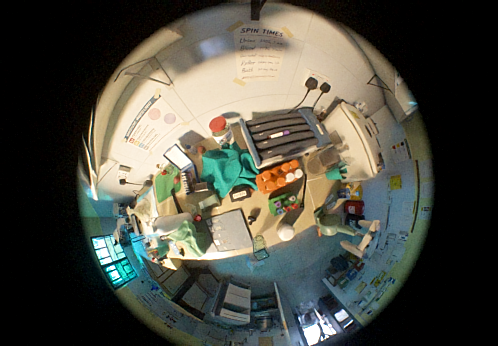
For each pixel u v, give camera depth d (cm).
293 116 28.2
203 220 31.8
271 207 28.1
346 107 15.0
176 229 21.5
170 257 29.2
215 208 32.9
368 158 15.0
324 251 108.7
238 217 32.0
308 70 10.9
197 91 13.9
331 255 106.4
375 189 57.0
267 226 32.3
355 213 88.5
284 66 11.7
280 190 34.0
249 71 13.1
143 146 15.5
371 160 13.6
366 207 78.2
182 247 29.9
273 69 13.1
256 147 26.8
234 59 8.0
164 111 12.5
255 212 32.9
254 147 25.2
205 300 63.3
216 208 32.9
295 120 27.4
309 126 27.3
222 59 7.0
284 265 107.2
